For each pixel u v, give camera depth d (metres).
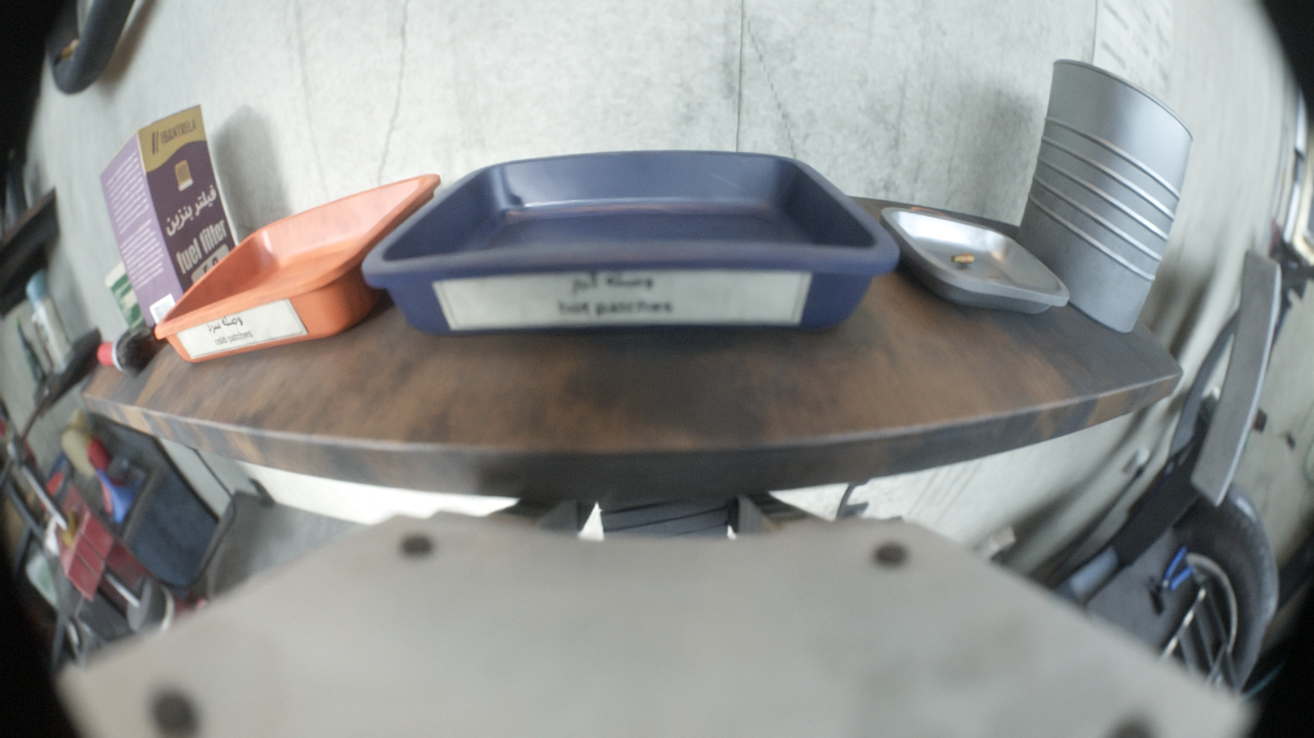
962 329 0.117
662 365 0.104
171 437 0.086
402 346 0.111
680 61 0.183
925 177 0.219
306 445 0.083
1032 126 0.185
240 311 0.092
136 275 0.090
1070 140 0.112
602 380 0.100
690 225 0.168
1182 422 0.305
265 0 0.107
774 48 0.178
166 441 0.383
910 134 0.202
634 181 0.178
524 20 0.164
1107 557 0.320
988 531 0.592
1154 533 0.240
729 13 0.167
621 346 0.110
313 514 0.445
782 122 0.203
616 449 0.084
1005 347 0.109
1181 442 0.321
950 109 0.189
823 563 0.056
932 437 0.088
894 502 0.454
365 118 0.180
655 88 0.192
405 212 0.136
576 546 0.064
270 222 0.204
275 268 0.169
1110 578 0.292
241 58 0.124
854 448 0.087
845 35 0.171
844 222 0.121
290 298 0.096
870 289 0.135
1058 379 0.096
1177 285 0.254
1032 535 0.698
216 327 0.093
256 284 0.156
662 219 0.174
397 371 0.102
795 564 0.057
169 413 0.079
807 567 0.055
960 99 0.184
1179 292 0.262
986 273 0.147
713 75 0.188
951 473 0.431
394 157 0.198
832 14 0.164
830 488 0.417
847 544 0.062
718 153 0.172
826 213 0.134
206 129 0.141
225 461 0.395
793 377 0.100
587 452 0.084
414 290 0.097
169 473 0.397
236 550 0.356
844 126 0.203
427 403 0.093
